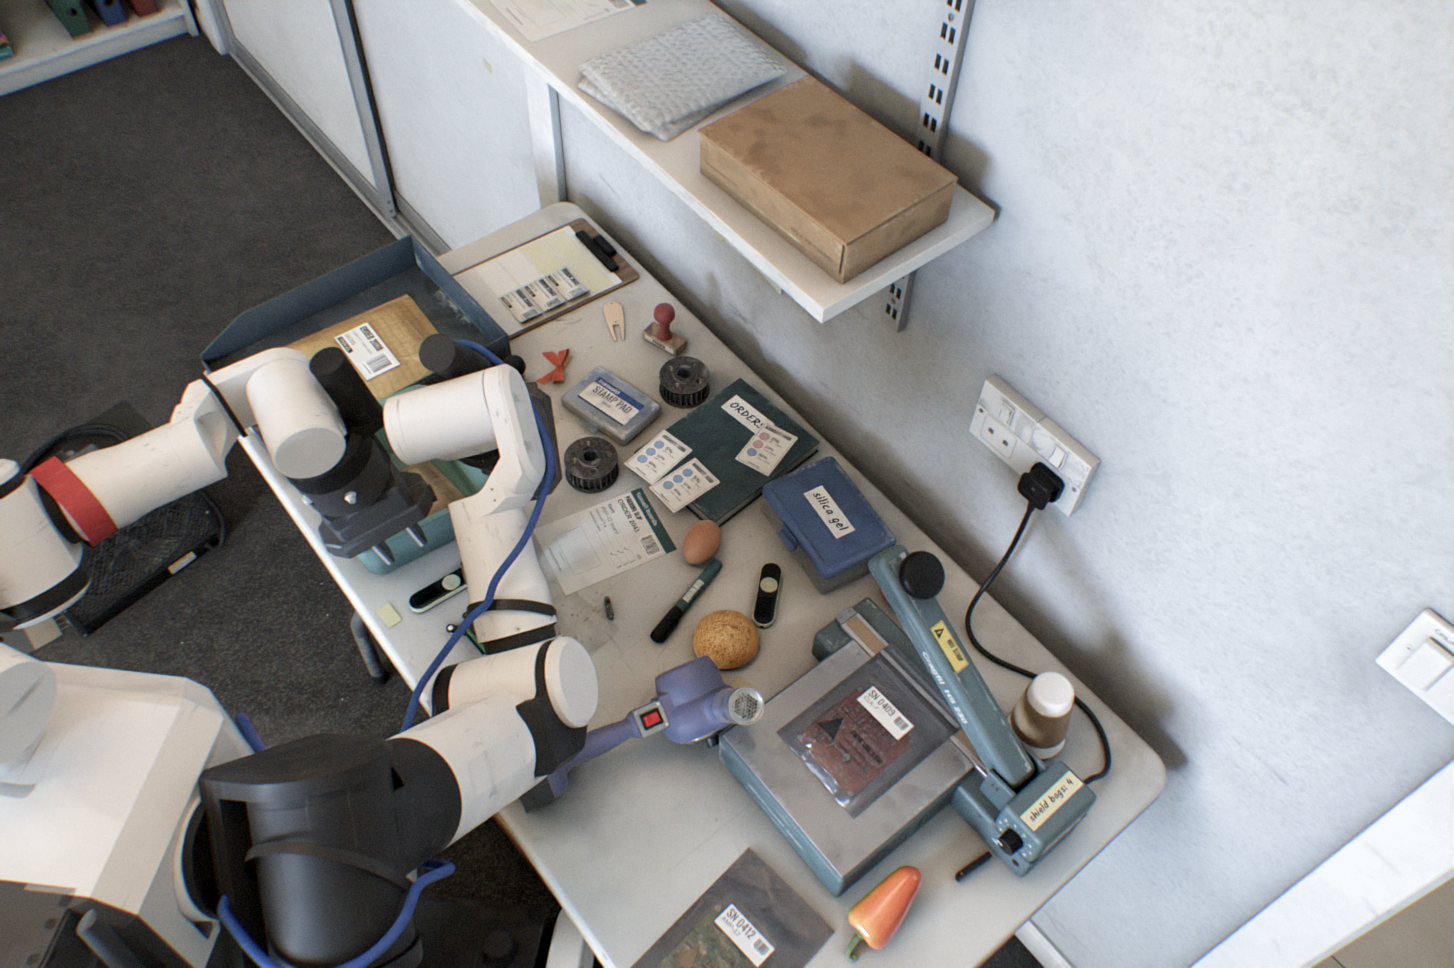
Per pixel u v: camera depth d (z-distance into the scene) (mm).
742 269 1587
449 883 1921
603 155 1752
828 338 1498
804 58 1262
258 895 768
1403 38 761
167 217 2868
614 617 1388
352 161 2905
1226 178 917
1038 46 1002
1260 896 1338
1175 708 1296
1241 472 1052
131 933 719
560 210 1823
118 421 2097
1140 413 1117
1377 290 861
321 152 3032
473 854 1951
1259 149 882
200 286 2729
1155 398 1092
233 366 1100
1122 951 1665
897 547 1179
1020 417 1239
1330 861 1184
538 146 1878
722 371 1631
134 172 2965
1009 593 1450
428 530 1384
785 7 1246
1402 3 751
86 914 656
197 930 780
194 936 776
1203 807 1343
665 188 1649
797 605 1406
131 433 2082
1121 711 1381
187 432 1055
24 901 698
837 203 1045
